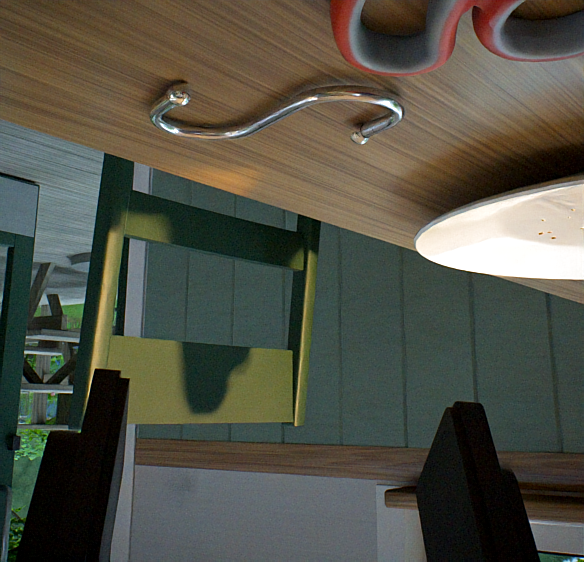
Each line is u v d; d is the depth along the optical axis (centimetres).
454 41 21.5
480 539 14.6
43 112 29.4
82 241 449.2
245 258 105.4
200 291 148.1
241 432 135.4
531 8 21.7
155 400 92.2
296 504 126.5
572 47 21.6
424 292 121.1
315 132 31.4
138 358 91.3
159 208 95.2
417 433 116.7
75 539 13.3
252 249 106.8
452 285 118.7
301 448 127.5
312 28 22.8
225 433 137.4
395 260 125.4
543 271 52.0
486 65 25.3
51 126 30.9
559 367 107.0
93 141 32.6
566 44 21.6
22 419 548.3
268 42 23.7
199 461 139.1
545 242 48.0
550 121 30.1
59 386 538.6
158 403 92.5
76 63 25.2
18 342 311.6
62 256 494.0
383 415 120.6
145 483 146.2
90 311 86.5
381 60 22.4
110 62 25.1
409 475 115.8
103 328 86.3
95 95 27.8
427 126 30.7
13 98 28.1
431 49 21.5
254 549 129.3
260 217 143.5
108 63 25.2
